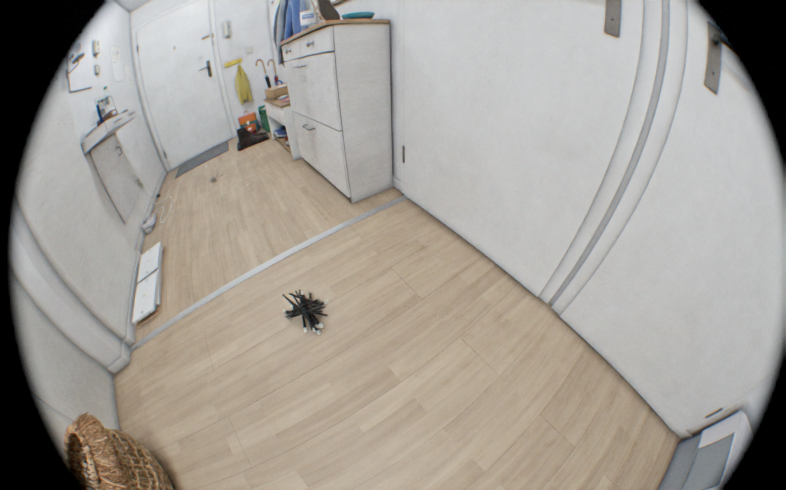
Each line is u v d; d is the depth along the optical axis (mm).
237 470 451
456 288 934
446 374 715
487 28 485
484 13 453
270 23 1684
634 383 569
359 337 802
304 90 1078
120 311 643
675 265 371
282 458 512
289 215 1247
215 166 1853
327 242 1103
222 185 1559
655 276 439
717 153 162
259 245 1097
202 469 414
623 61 266
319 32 692
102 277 558
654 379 483
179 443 449
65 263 284
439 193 1092
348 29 677
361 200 1318
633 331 547
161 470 308
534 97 529
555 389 646
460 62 638
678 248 352
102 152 629
